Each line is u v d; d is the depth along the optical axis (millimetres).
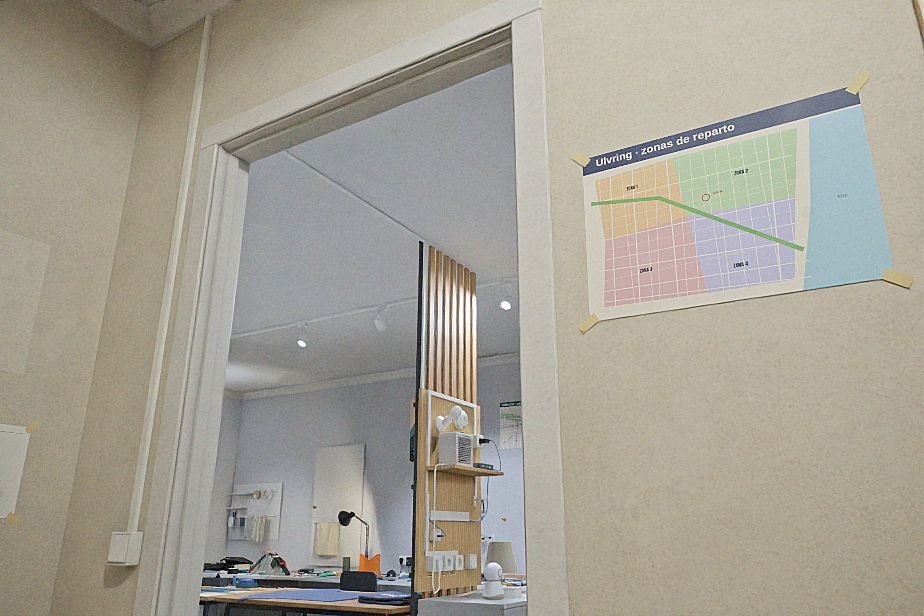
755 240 982
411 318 4973
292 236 3609
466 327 3873
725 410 940
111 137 1946
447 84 1526
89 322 1799
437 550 3263
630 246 1082
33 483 1615
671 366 996
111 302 1833
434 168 2938
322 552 6378
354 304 4672
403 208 3298
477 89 2417
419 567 3117
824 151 966
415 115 2567
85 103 1893
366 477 6432
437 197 3191
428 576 3164
